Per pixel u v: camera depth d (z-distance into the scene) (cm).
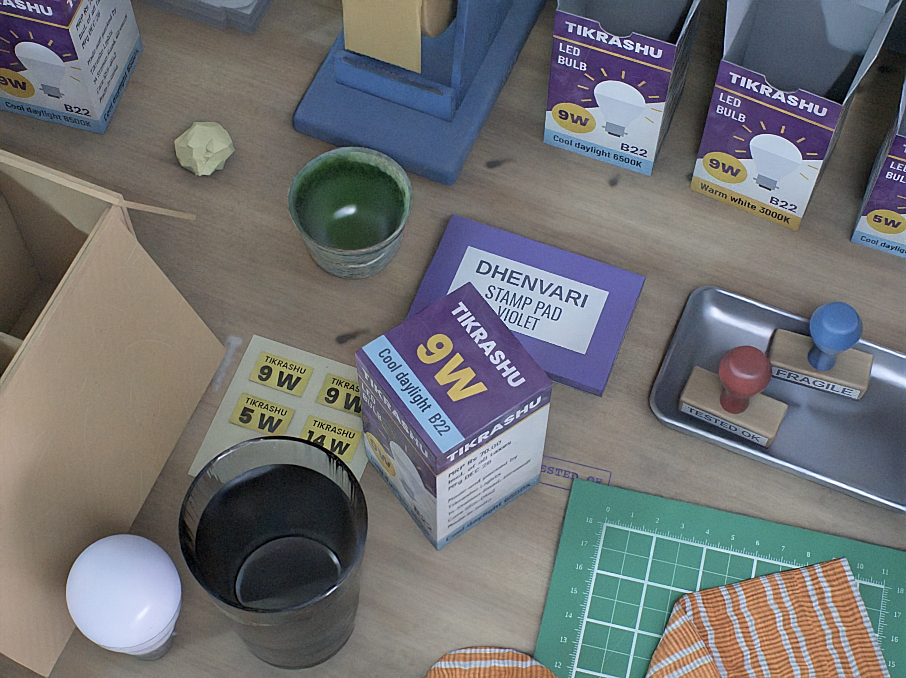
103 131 91.6
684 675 75.3
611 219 89.2
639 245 88.4
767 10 84.8
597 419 83.5
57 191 76.3
